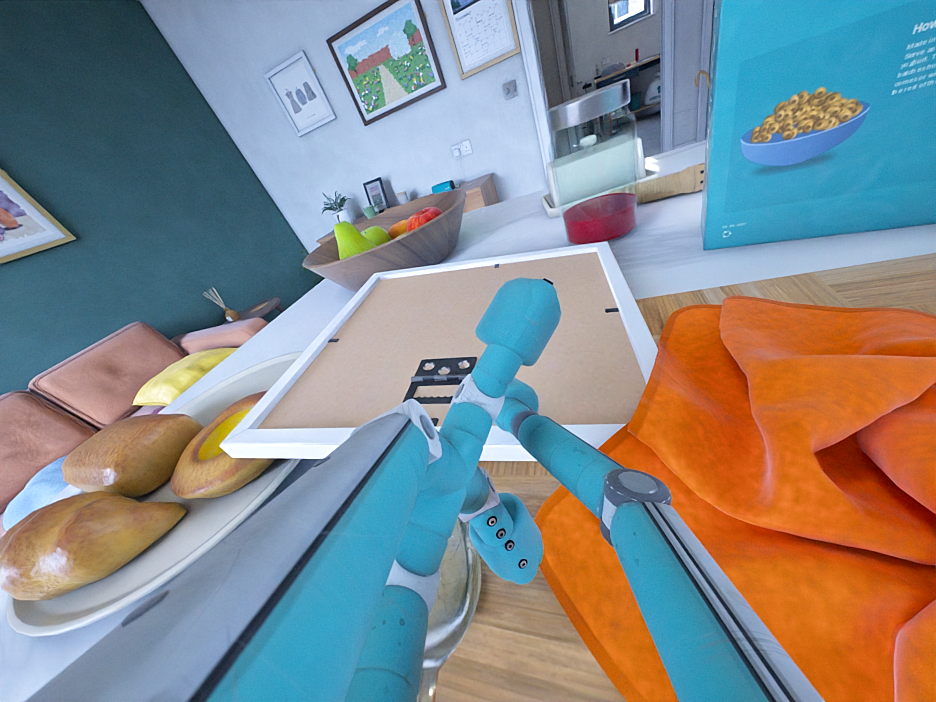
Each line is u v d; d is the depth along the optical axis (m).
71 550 0.190
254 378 0.377
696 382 0.182
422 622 0.064
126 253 2.018
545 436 0.103
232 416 0.268
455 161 2.440
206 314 2.384
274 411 0.231
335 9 2.031
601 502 0.078
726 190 0.261
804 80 0.208
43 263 1.711
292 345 0.450
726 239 0.283
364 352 0.270
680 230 0.341
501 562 0.110
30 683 0.178
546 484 0.169
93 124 1.949
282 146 2.657
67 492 0.333
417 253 0.464
